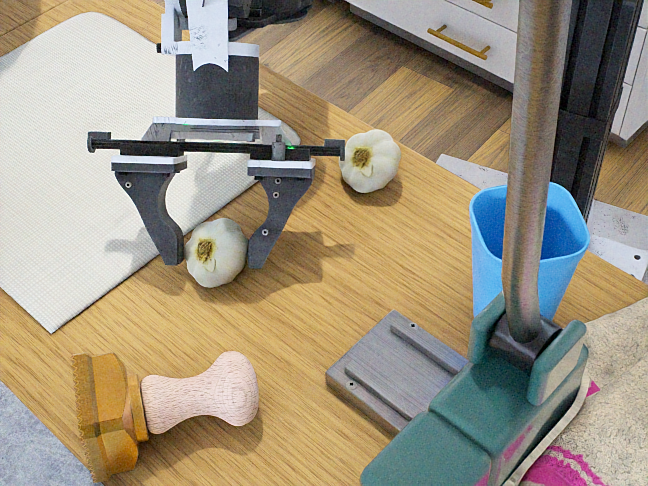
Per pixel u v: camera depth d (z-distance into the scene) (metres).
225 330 0.614
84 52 0.822
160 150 0.610
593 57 0.860
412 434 0.423
